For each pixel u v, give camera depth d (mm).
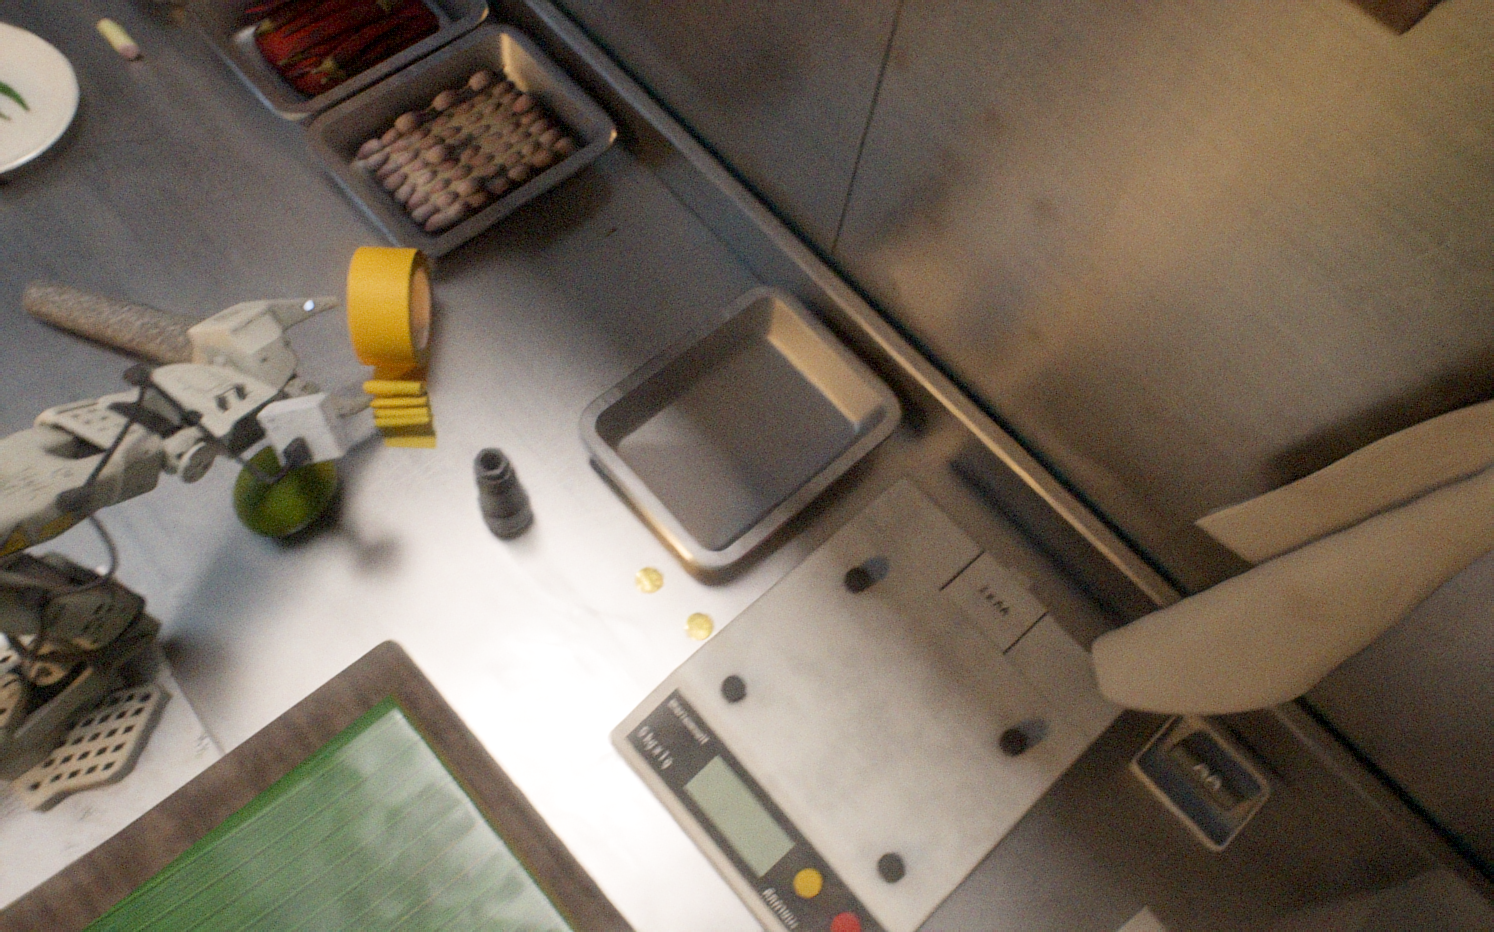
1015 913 690
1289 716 696
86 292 777
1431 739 637
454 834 652
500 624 735
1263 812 730
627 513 776
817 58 678
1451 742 626
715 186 830
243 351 642
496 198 858
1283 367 547
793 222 825
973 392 780
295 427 618
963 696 702
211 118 881
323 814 650
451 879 641
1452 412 454
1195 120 498
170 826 641
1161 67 494
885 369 803
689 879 681
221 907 626
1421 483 496
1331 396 536
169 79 893
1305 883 714
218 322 646
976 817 673
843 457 764
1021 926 688
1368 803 683
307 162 872
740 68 749
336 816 650
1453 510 433
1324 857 722
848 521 748
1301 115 457
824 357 807
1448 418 457
